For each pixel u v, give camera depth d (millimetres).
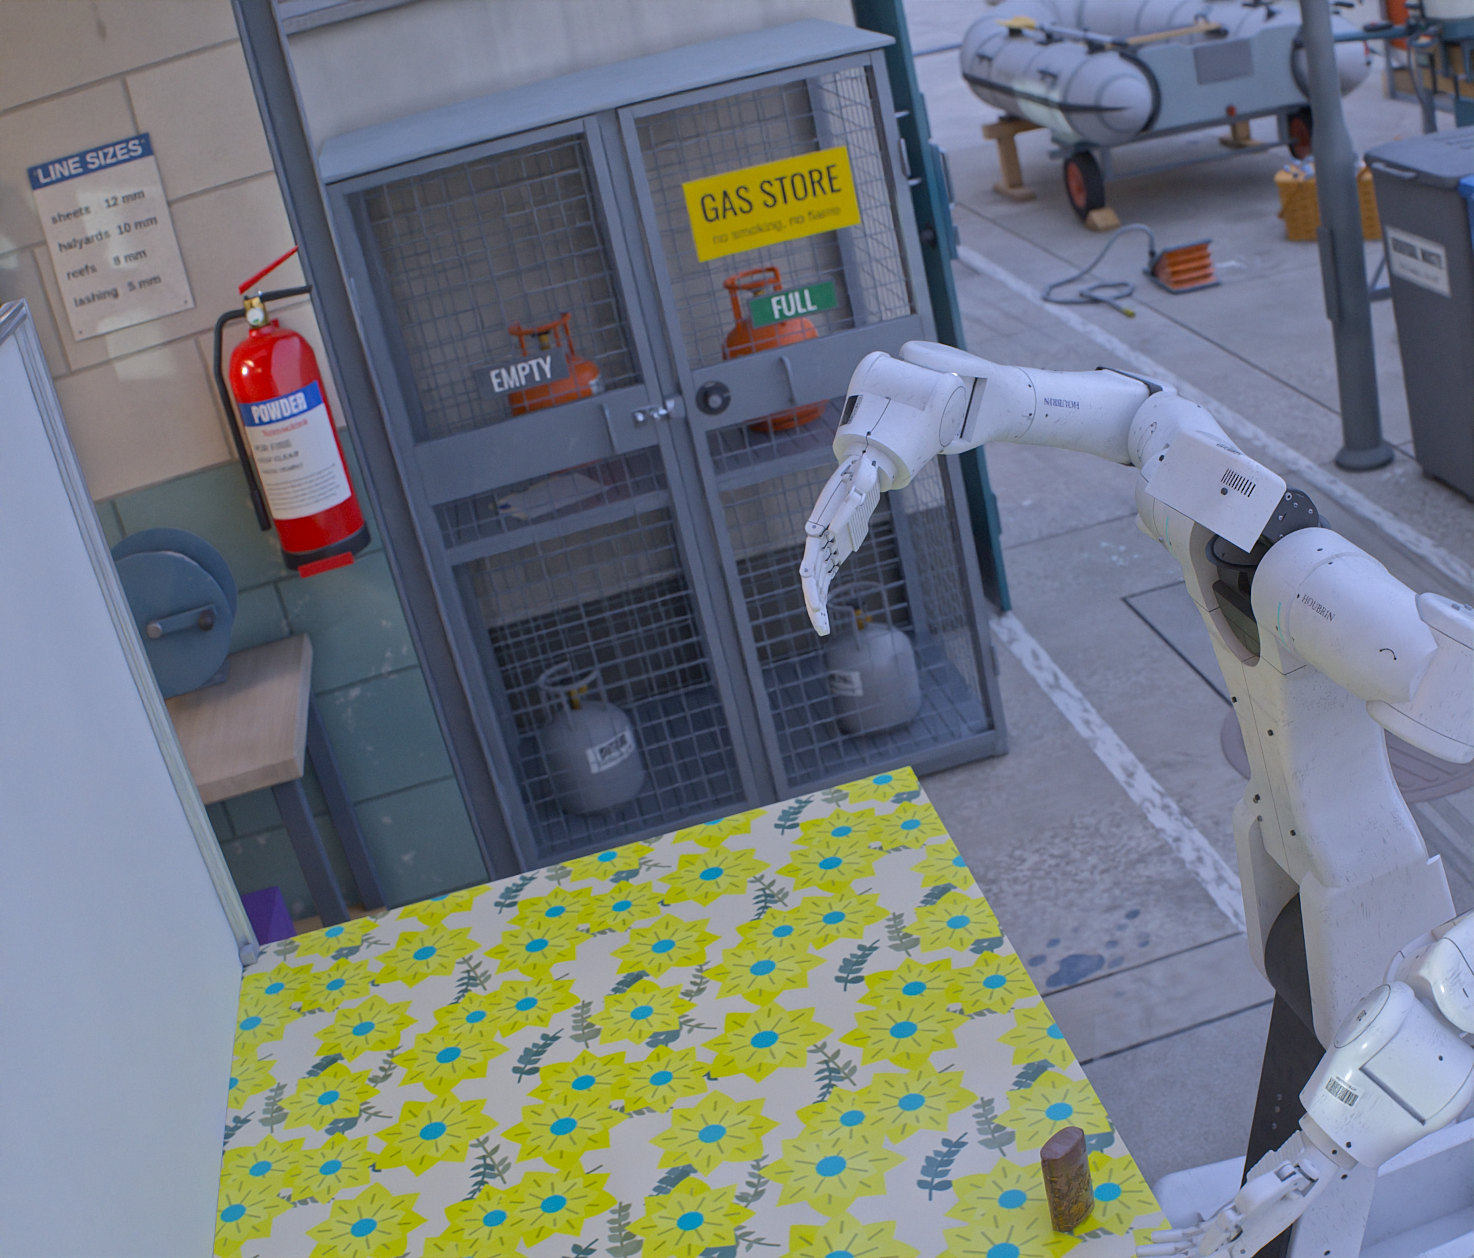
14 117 2681
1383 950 1659
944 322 4303
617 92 3295
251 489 2920
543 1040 1928
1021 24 8371
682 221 4017
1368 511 4760
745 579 4395
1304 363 5910
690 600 4330
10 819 1477
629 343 4047
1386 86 9752
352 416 3053
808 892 2095
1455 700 1347
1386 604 1376
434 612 3273
